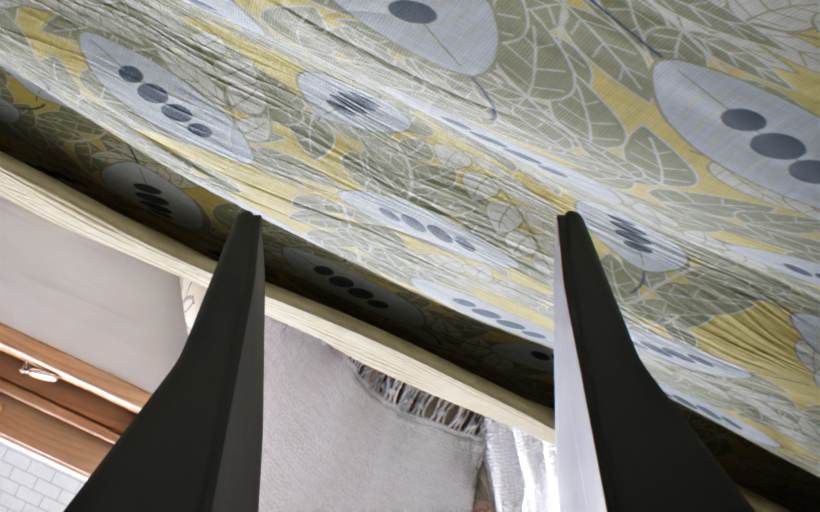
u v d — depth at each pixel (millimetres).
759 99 496
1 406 3131
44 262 3067
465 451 2944
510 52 528
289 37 607
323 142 774
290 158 802
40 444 3134
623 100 528
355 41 570
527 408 1026
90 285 3072
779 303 734
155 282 3086
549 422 1027
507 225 773
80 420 3125
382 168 773
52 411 3121
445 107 597
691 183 569
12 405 3137
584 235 251
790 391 820
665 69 503
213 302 243
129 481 220
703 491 216
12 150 1120
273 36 624
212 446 224
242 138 801
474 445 2943
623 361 232
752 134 517
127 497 218
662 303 774
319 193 831
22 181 1003
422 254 862
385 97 688
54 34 783
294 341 2920
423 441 2922
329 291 1069
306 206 859
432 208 788
